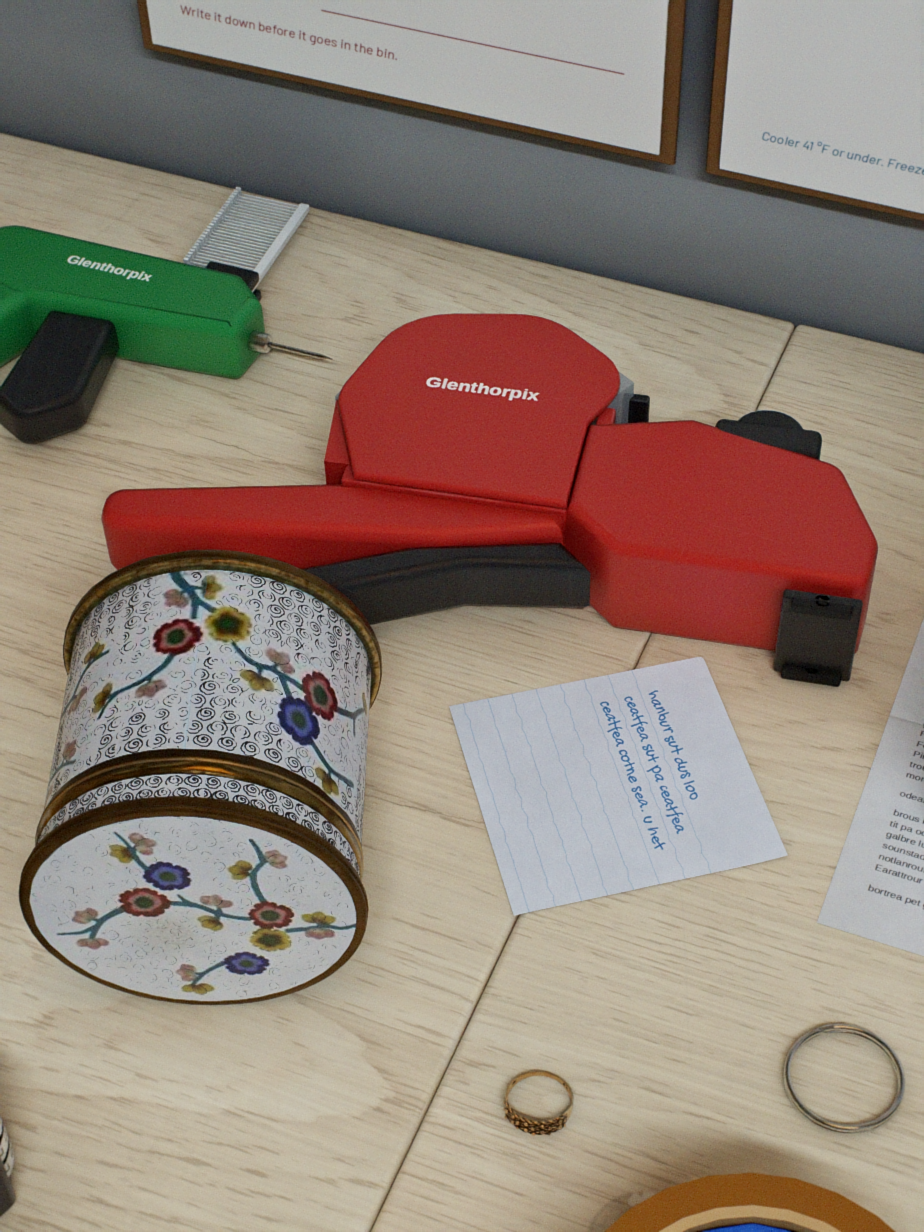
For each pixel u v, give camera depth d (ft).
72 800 1.922
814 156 2.532
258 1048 2.062
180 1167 1.978
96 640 2.058
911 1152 1.972
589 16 2.517
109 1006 2.097
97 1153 1.990
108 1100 2.027
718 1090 2.020
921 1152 1.972
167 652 1.991
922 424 2.639
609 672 2.376
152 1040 2.070
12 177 3.027
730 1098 2.014
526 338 2.554
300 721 1.977
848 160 2.517
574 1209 1.941
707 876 2.187
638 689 2.356
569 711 2.337
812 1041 2.054
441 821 2.242
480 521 2.375
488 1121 2.003
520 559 2.350
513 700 2.349
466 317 2.583
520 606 2.399
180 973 2.049
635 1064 2.041
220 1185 1.965
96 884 1.939
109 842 1.890
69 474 2.611
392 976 2.114
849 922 2.144
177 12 2.757
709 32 2.535
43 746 2.322
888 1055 2.035
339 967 2.038
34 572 2.500
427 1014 2.083
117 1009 2.095
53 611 2.457
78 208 2.974
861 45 2.404
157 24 2.785
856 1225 1.743
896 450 2.608
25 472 2.615
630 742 2.305
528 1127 1.985
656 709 2.336
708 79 2.582
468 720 2.331
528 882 2.184
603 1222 1.932
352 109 2.833
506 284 2.841
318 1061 2.051
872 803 2.244
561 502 2.367
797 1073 2.031
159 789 1.880
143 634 2.017
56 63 2.983
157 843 1.890
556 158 2.758
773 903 2.163
